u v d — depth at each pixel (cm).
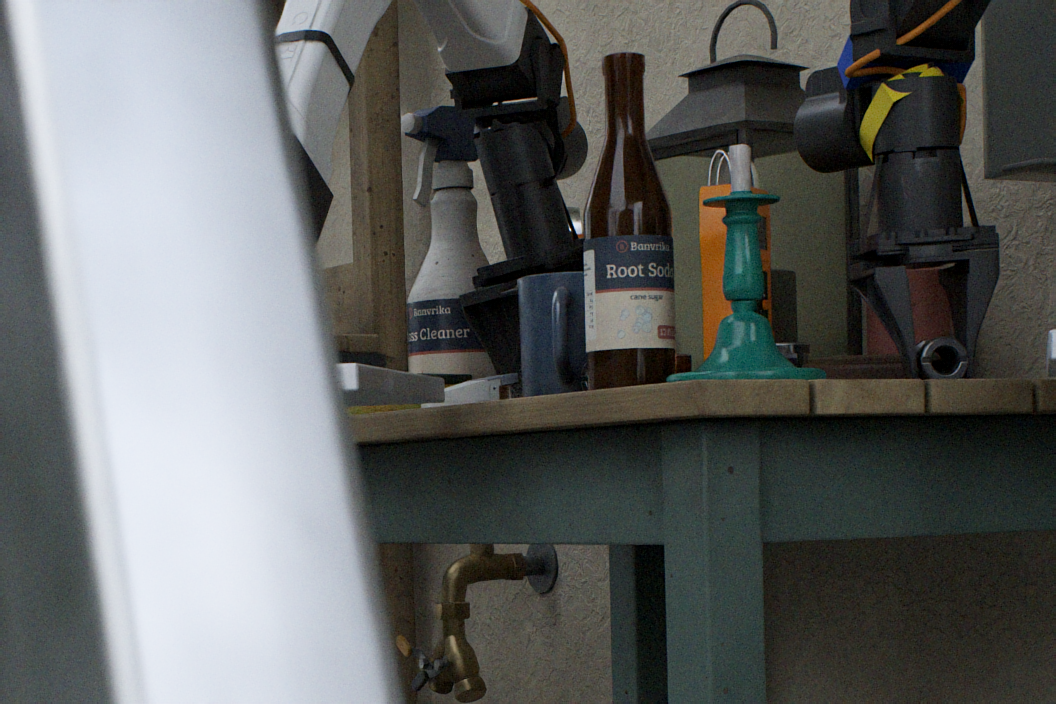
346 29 159.8
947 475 149.2
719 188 170.7
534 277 167.7
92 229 22.4
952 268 157.7
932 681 188.4
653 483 145.5
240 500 21.9
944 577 186.6
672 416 137.8
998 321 179.9
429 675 235.6
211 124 23.3
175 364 22.2
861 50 155.3
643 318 152.0
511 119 187.3
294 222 23.3
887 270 152.7
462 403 172.6
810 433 144.0
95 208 22.5
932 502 148.6
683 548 141.2
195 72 23.5
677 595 142.0
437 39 182.3
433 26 180.6
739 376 142.2
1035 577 177.5
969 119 181.8
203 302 22.5
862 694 196.4
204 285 22.6
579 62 231.3
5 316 23.5
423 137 198.7
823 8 197.2
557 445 155.4
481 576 236.6
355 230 259.1
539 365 168.0
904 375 157.9
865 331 194.1
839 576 198.4
